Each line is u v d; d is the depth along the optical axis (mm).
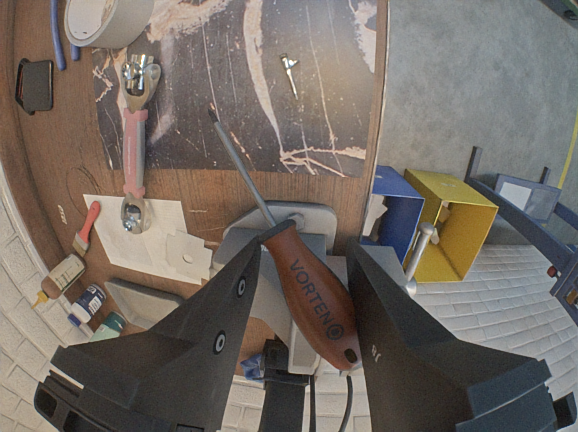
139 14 159
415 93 909
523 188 810
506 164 965
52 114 245
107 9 166
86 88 223
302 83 208
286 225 88
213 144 249
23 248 307
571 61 493
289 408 205
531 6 450
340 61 192
